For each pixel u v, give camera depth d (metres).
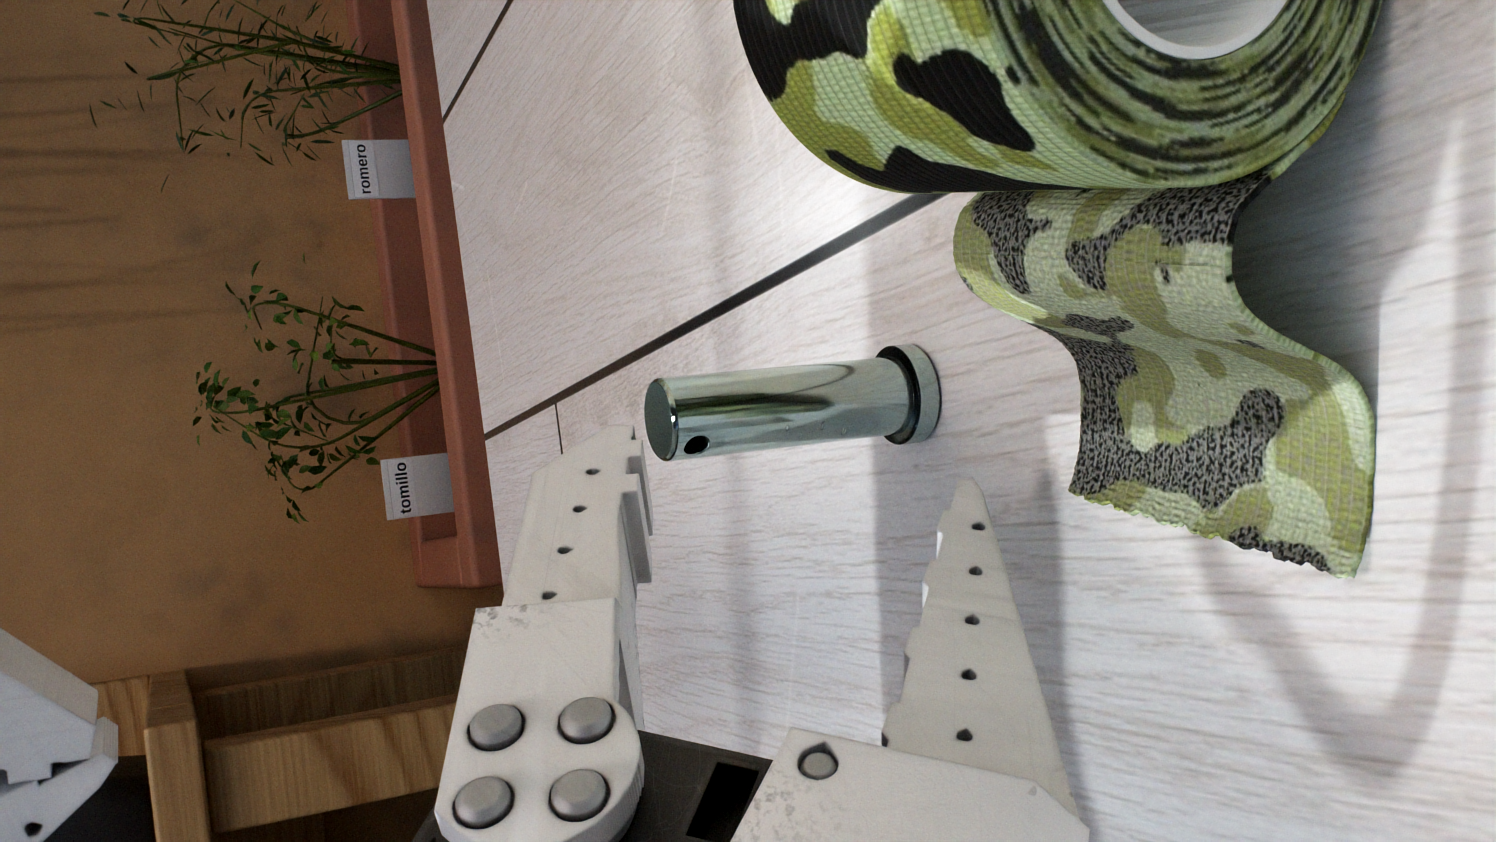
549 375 0.453
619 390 0.387
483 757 0.142
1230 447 0.169
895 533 0.249
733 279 0.306
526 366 0.479
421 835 0.144
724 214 0.307
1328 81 0.140
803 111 0.162
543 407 0.464
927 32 0.130
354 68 1.241
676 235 0.335
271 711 1.164
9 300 1.188
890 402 0.228
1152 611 0.187
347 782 0.809
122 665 1.189
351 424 1.250
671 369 0.347
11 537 1.166
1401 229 0.144
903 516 0.246
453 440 1.069
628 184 0.363
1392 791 0.152
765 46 0.160
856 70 0.145
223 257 1.265
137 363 1.224
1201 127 0.133
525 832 0.134
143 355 1.227
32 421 1.184
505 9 0.457
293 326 1.282
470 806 0.135
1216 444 0.171
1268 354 0.150
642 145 0.351
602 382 0.401
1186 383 0.174
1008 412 0.213
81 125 1.229
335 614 1.266
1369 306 0.149
